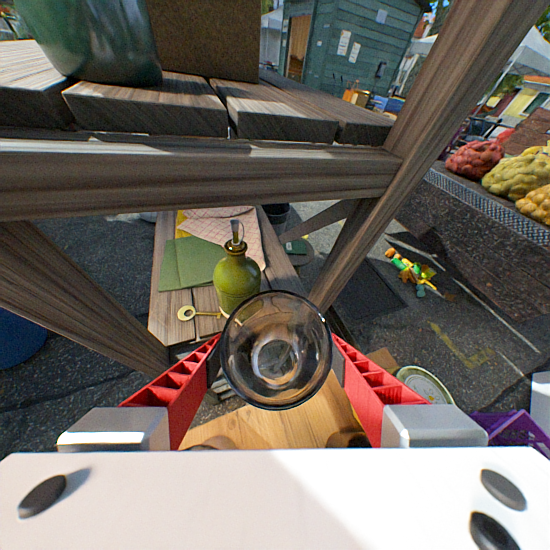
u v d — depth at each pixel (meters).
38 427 0.823
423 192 1.424
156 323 0.353
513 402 1.175
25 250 0.115
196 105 0.109
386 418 0.061
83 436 0.053
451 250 1.313
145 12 0.107
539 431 0.875
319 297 0.333
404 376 0.262
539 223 1.032
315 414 0.338
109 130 0.104
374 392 0.073
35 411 0.854
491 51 0.109
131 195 0.106
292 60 6.440
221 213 0.573
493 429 0.863
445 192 1.299
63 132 0.097
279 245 0.548
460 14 0.110
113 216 1.773
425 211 1.430
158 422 0.058
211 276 0.426
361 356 0.101
